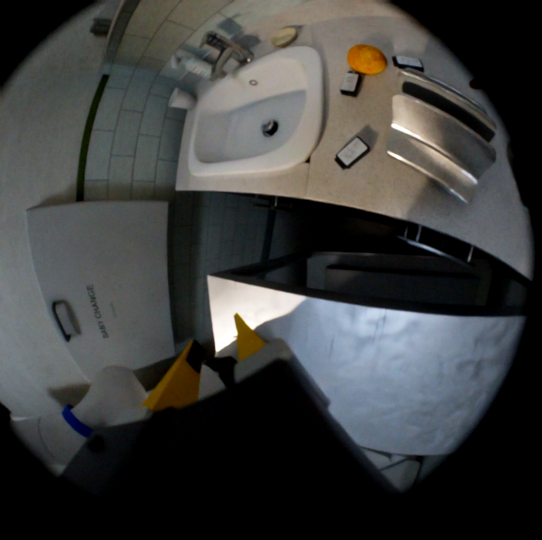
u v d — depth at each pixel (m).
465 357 0.069
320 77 0.178
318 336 0.275
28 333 0.309
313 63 0.172
